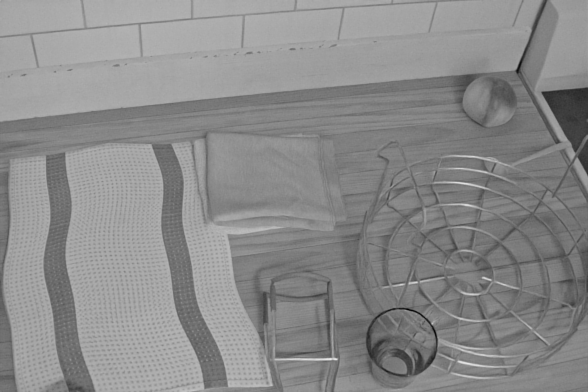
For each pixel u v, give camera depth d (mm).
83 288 986
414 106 1247
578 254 1096
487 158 1091
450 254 1058
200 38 1126
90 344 940
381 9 1161
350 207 1109
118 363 928
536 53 1263
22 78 1090
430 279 1035
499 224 1116
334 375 907
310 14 1138
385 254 1065
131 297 985
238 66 1172
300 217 1061
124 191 1087
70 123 1157
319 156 1146
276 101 1224
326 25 1162
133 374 920
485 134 1224
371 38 1202
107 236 1038
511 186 1162
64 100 1143
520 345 997
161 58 1131
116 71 1122
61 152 1121
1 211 1048
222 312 983
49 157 1110
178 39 1118
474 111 1201
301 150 1144
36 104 1136
